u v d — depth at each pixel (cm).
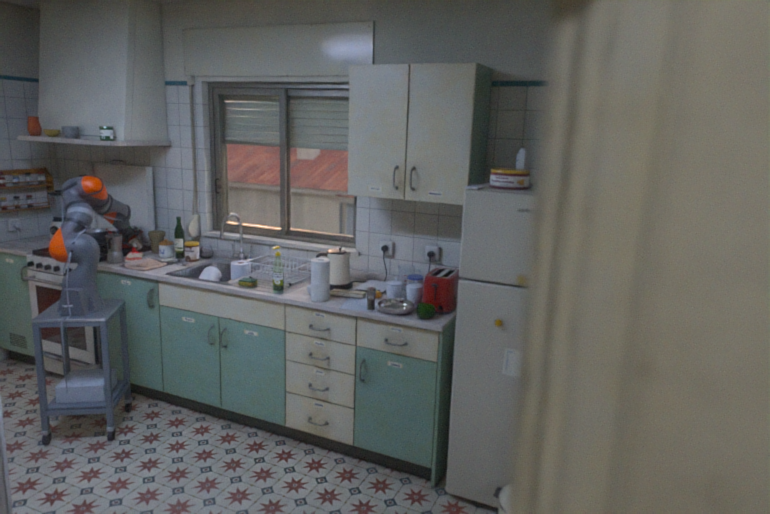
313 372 318.8
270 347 328.5
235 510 278.6
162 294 356.9
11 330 427.6
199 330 349.3
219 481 300.4
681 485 82.1
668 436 81.6
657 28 64.5
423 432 296.0
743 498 79.0
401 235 346.4
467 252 262.4
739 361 76.1
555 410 76.3
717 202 73.8
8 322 427.4
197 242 392.2
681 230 76.1
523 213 248.5
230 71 374.8
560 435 76.6
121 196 429.4
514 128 307.0
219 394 352.0
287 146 381.3
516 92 303.2
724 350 76.6
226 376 346.9
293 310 316.9
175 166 411.3
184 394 364.7
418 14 317.6
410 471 311.3
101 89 380.9
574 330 74.4
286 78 360.0
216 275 369.6
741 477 78.7
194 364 356.3
